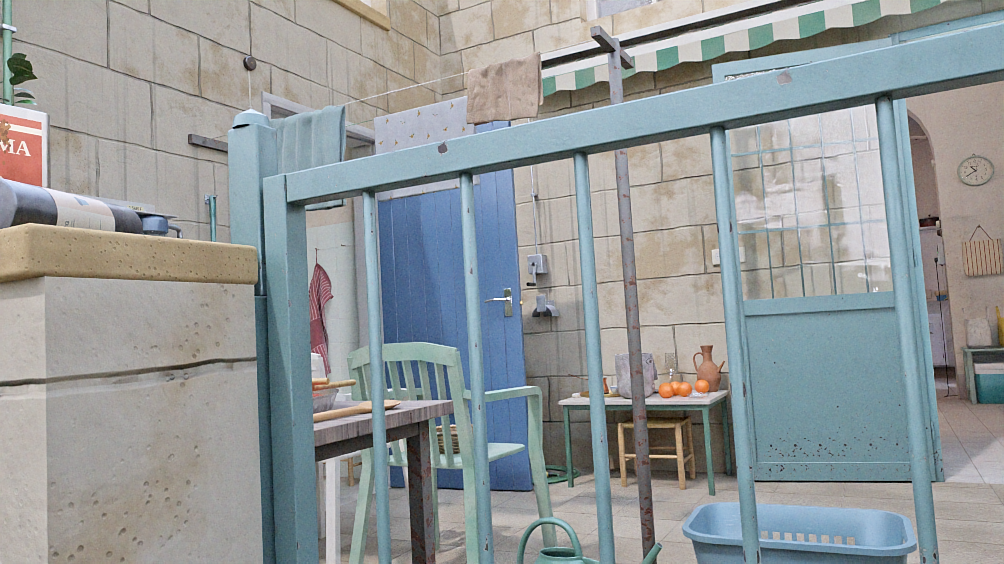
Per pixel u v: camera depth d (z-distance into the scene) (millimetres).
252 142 733
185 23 3081
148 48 2909
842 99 473
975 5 3462
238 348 677
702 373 3828
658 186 4175
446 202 3994
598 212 4346
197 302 641
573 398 3921
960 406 5983
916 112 6707
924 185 9312
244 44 3369
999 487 3282
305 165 2778
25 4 2489
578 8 4461
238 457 666
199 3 3157
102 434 553
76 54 2637
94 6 2716
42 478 517
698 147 4072
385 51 4379
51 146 2527
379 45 4329
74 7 2646
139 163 2827
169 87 2981
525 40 4631
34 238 522
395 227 4106
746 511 498
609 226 4309
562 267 4446
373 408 656
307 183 695
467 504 2219
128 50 2828
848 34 3724
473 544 2180
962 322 6471
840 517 2094
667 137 541
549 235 4496
